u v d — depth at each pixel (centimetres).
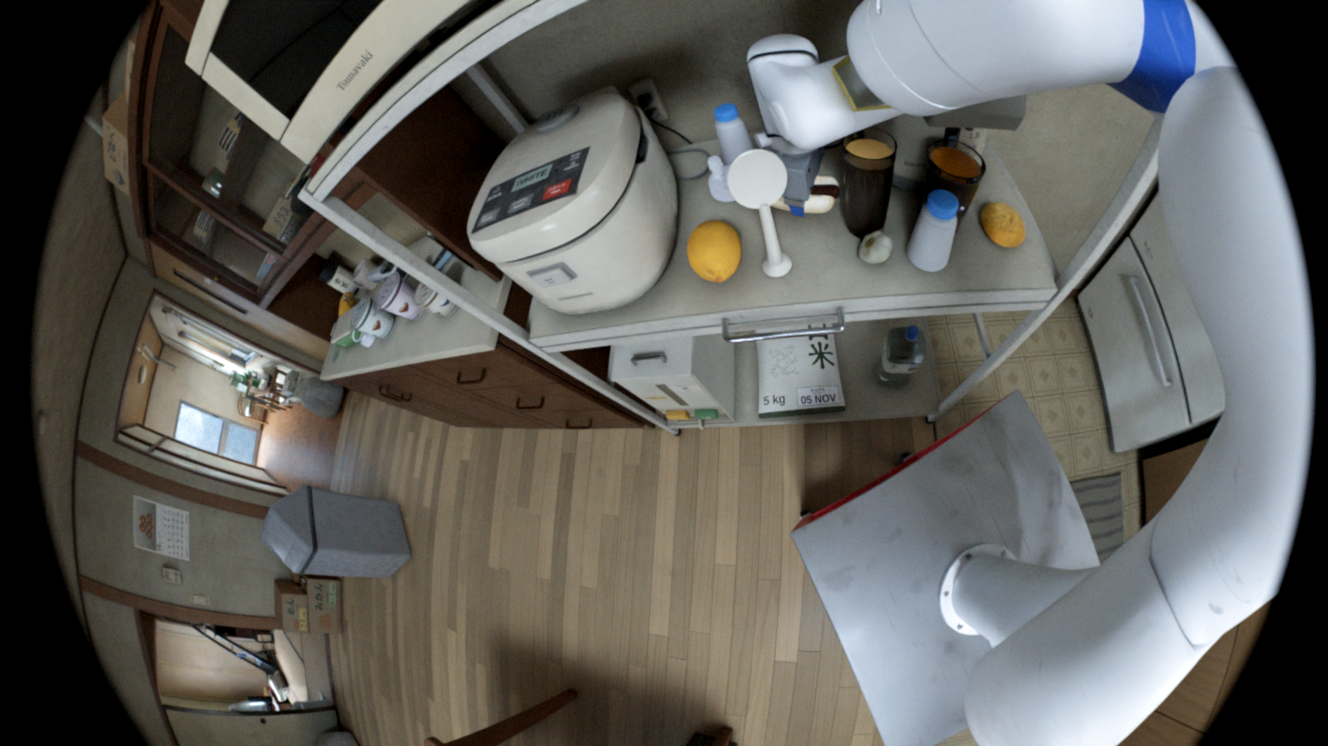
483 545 152.2
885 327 109.9
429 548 163.9
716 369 98.7
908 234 44.8
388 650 152.4
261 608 131.0
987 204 41.2
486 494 161.0
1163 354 44.8
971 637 31.6
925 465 42.4
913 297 42.2
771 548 113.0
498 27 16.1
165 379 210.8
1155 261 43.2
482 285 74.3
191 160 37.3
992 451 39.1
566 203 37.2
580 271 45.7
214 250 57.1
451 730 121.5
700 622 111.5
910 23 9.7
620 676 112.2
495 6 15.7
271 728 83.1
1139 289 53.0
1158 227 38.5
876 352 108.6
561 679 118.1
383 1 12.6
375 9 13.0
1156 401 48.3
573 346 66.5
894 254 44.7
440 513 168.4
